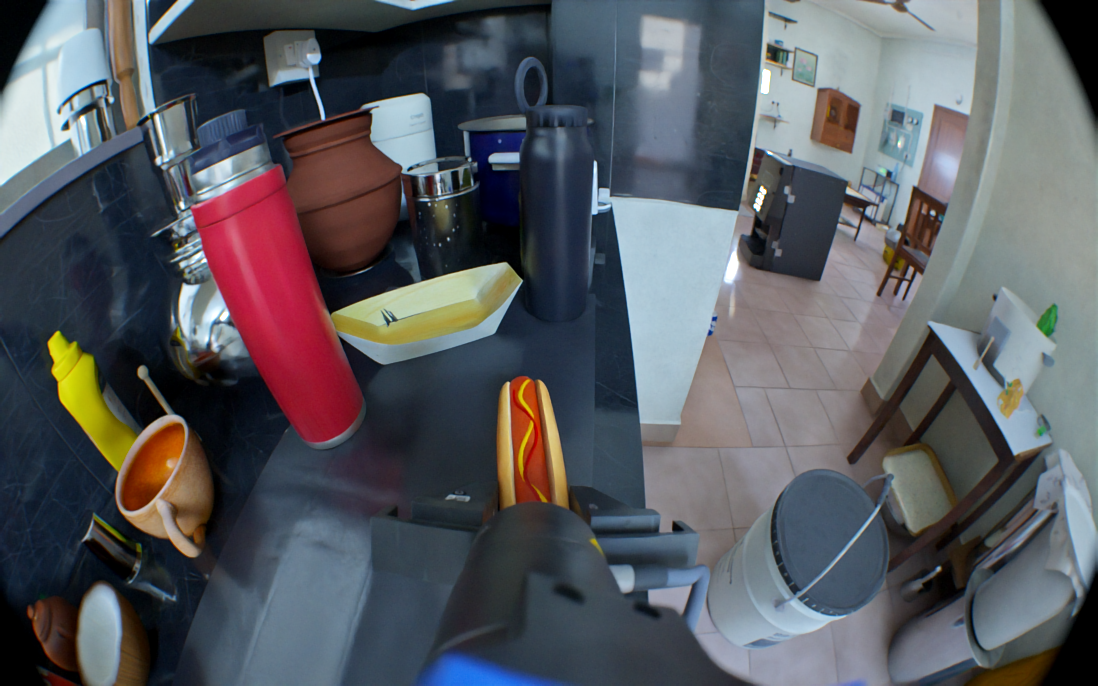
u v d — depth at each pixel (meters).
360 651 0.154
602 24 0.513
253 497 0.226
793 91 3.622
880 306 1.900
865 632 0.559
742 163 0.635
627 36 0.522
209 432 0.273
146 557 0.150
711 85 0.551
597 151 0.676
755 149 3.215
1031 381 0.319
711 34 0.486
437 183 0.405
